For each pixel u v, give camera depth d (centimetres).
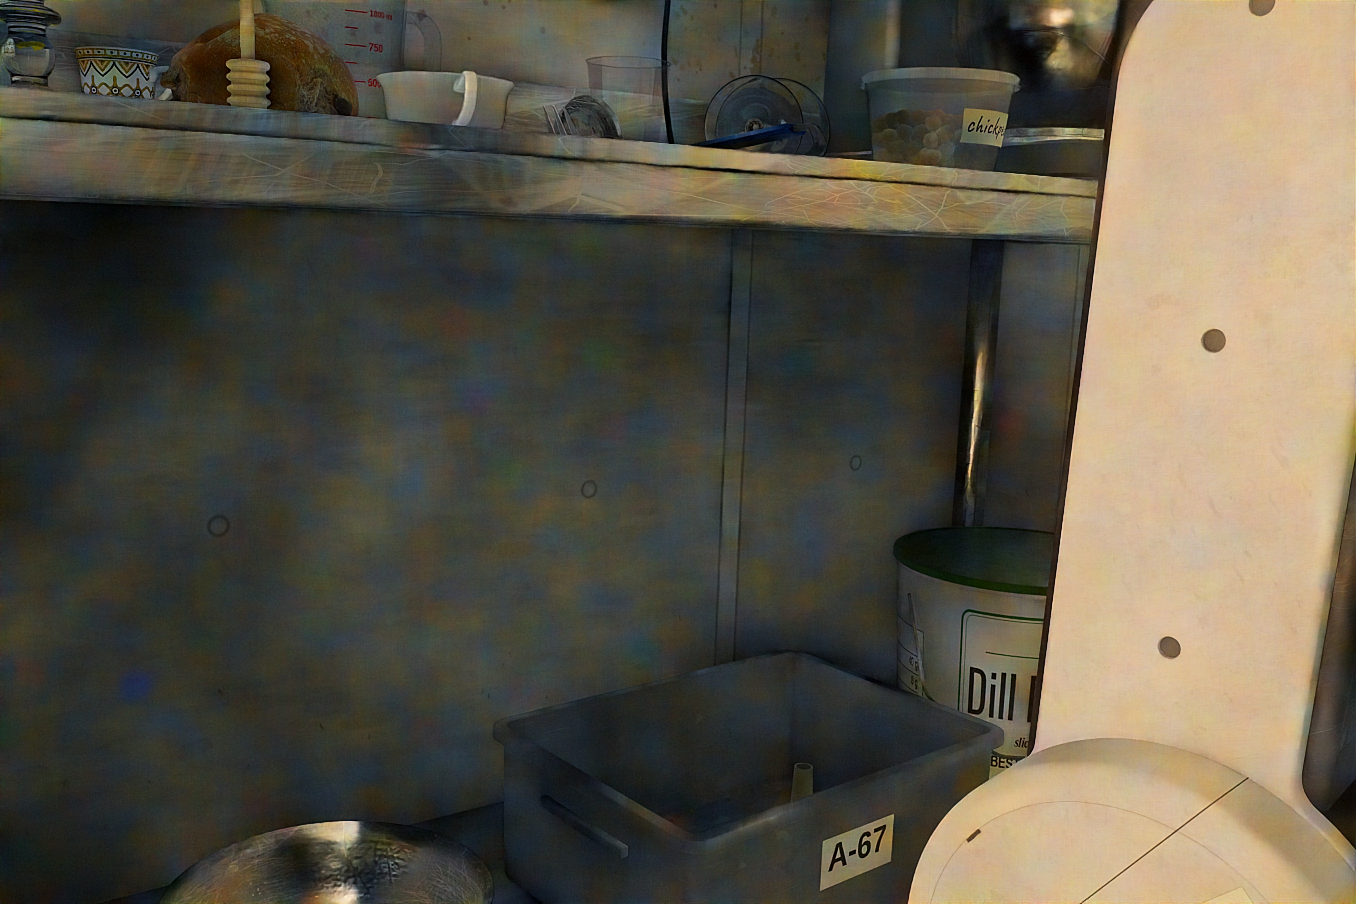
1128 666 42.4
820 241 156.9
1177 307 40.1
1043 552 142.2
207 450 117.9
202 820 123.0
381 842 105.0
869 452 167.3
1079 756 41.4
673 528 150.5
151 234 112.2
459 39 125.9
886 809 112.0
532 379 136.5
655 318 144.5
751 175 72.5
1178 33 39.3
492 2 127.3
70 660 113.8
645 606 149.9
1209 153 39.1
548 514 140.3
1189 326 40.0
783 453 158.7
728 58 144.8
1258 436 38.9
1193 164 39.4
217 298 116.3
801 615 164.7
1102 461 42.2
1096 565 42.7
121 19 108.2
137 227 111.5
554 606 142.6
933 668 134.8
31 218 106.6
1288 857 37.0
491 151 63.0
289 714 126.4
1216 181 39.0
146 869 120.6
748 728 139.3
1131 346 41.2
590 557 144.4
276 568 123.4
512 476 136.9
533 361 136.3
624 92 137.7
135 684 117.4
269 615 123.7
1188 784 38.9
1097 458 42.3
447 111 93.2
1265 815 38.4
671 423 148.0
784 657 141.5
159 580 117.2
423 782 136.4
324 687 128.2
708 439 151.5
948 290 171.2
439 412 130.8
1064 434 166.6
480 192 62.9
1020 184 85.5
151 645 117.7
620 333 142.1
